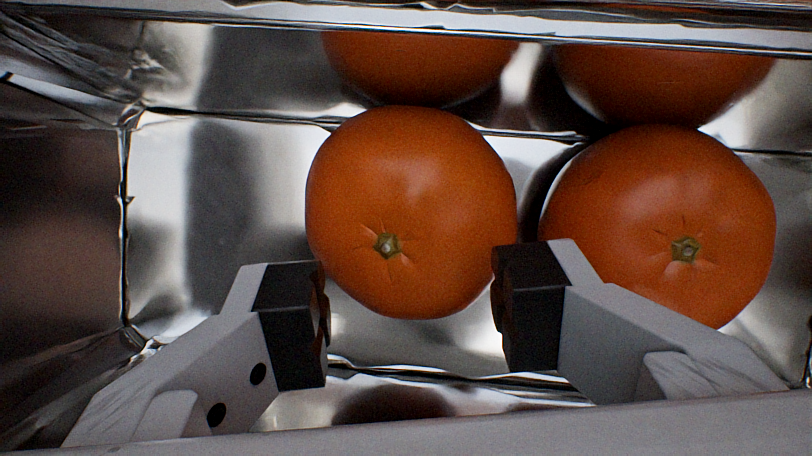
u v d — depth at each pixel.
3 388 0.119
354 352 0.151
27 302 0.124
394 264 0.109
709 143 0.109
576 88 0.099
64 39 0.095
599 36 0.078
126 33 0.091
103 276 0.146
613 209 0.107
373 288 0.113
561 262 0.085
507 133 0.140
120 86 0.126
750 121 0.111
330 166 0.110
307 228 0.118
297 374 0.086
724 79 0.088
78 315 0.139
